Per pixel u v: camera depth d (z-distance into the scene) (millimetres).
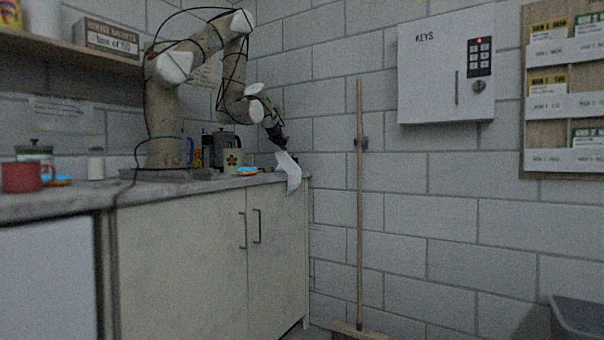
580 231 1048
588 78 1012
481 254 1215
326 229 1604
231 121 1274
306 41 1627
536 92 1070
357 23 1466
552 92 1047
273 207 1359
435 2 1272
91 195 699
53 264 644
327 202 1595
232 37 1218
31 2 936
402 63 1260
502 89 1156
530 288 1131
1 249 573
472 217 1228
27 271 607
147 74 1081
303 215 1591
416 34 1225
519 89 1127
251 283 1231
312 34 1605
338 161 1551
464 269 1251
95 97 1230
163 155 1074
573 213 1056
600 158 986
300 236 1567
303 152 1667
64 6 1136
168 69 1013
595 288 1032
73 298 677
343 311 1568
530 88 1076
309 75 1626
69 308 671
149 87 1087
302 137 1665
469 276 1241
